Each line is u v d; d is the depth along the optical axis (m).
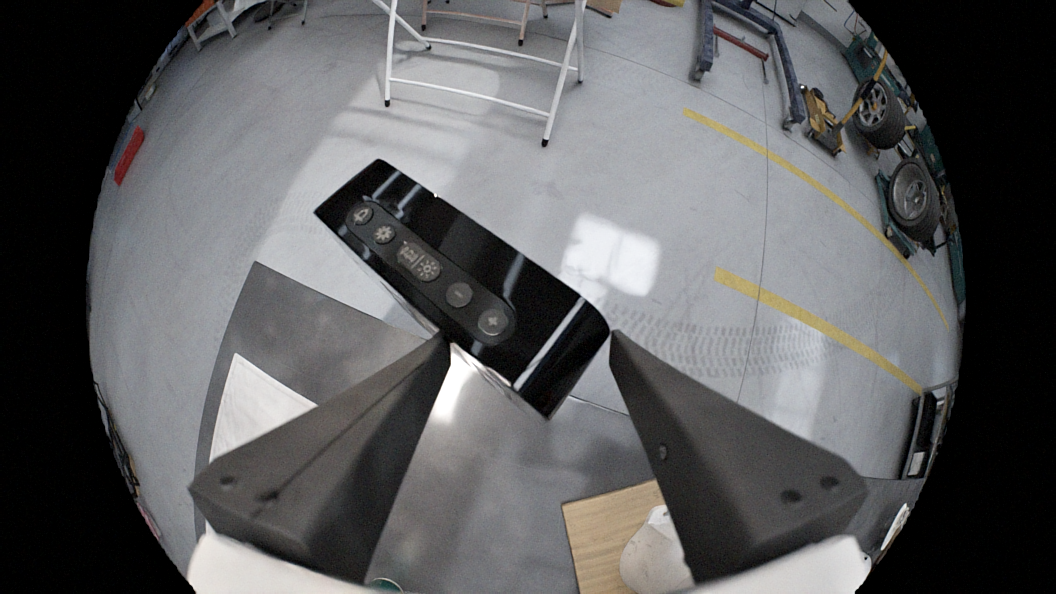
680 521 0.064
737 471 0.053
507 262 0.137
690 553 0.056
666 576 0.314
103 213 1.391
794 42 1.966
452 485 0.447
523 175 1.431
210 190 1.397
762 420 0.068
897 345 1.313
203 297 1.257
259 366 0.473
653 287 1.333
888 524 0.371
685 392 0.085
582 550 0.418
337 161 1.433
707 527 0.052
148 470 0.973
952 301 1.460
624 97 1.569
